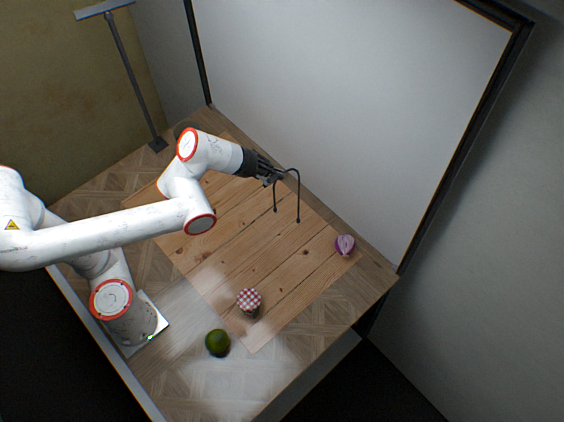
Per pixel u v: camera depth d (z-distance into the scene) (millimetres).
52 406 2163
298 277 1506
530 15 720
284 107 1446
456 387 1800
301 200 1656
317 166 1517
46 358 2278
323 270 1517
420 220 1245
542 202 923
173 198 1067
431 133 1007
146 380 1354
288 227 1601
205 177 1716
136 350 1386
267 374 1356
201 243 1577
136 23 2210
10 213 926
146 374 1363
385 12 900
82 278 1523
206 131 1832
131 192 1692
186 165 1073
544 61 747
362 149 1253
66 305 2416
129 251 1570
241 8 1289
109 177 1729
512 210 1002
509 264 1116
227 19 1386
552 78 753
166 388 1341
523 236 1022
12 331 2351
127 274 1324
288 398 1937
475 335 1446
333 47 1086
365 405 2139
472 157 1002
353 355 2257
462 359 1616
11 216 922
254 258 1544
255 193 1675
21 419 2136
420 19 846
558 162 839
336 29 1039
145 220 1004
